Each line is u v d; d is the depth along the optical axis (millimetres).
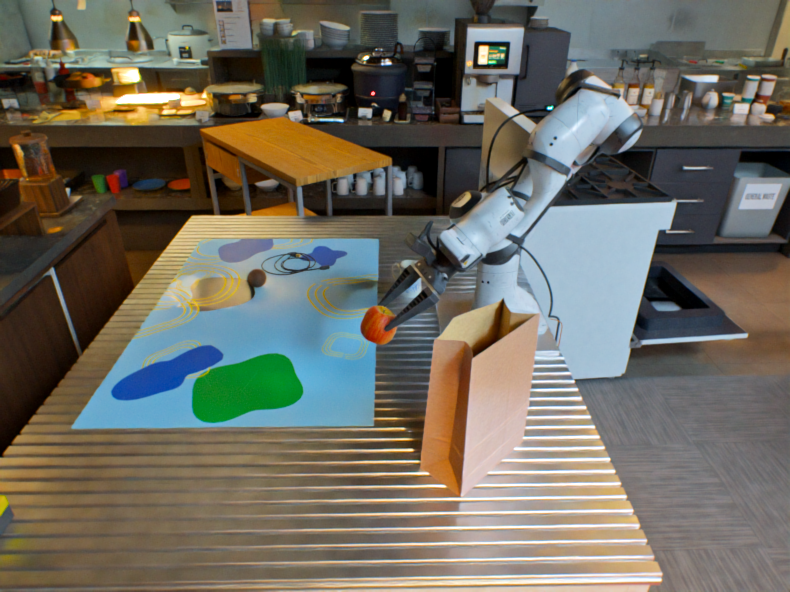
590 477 1147
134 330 1596
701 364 2879
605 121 1203
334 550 997
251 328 1610
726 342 3053
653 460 2308
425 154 3947
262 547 1004
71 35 3755
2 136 3351
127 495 1097
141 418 1284
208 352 1507
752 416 2544
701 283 3633
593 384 2731
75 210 2164
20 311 1712
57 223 2053
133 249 3973
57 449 1200
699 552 1943
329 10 5980
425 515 1070
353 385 1393
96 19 5938
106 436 1234
